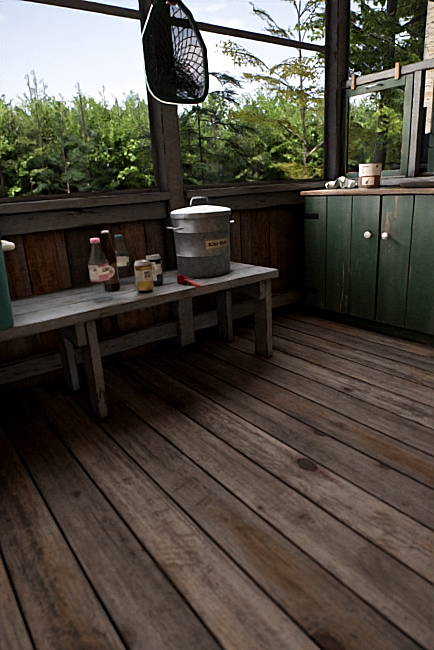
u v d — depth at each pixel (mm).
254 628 819
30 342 1874
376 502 1120
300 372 1903
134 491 1216
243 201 2340
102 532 1075
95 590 925
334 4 2429
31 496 1218
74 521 1117
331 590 886
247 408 1628
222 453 1365
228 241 1901
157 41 1797
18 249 1764
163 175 2035
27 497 1215
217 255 1855
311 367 1947
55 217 1780
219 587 909
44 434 1532
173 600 886
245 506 1135
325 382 1796
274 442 1406
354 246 2276
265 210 2505
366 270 2251
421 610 832
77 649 798
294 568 943
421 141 2304
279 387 1778
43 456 1403
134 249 2070
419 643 772
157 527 1082
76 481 1272
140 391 1815
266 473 1259
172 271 2065
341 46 2490
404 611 832
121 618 853
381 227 2125
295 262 2746
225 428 1504
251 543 1016
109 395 1795
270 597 885
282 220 2601
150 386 1855
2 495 1229
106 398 1611
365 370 1883
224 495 1180
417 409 1548
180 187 2069
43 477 1298
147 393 1794
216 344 2293
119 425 1562
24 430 1565
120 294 1676
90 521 1114
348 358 2018
